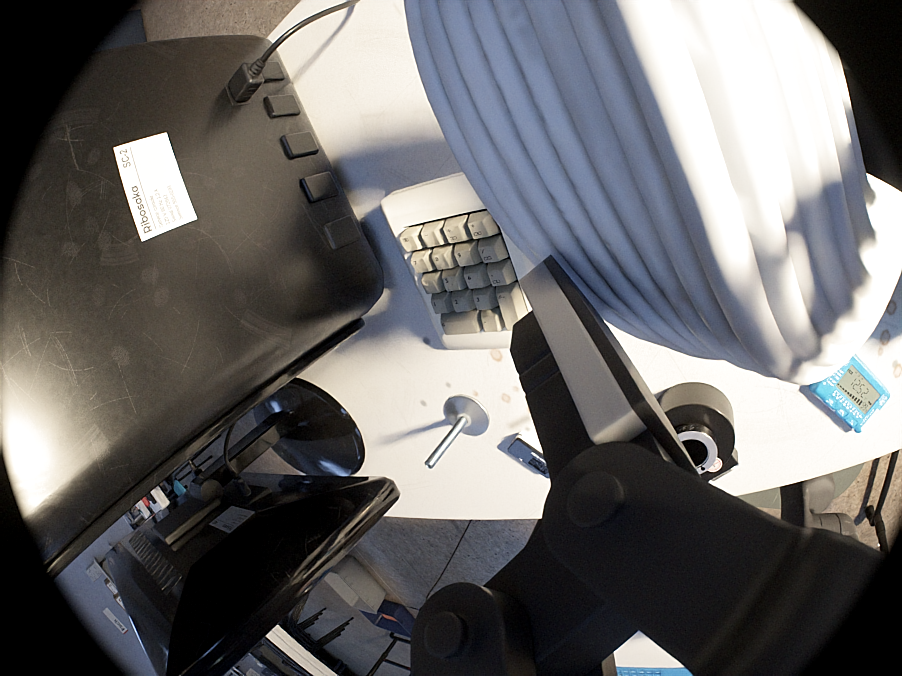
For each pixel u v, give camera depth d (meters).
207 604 0.256
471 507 0.518
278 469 2.183
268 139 0.291
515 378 0.399
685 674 0.516
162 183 0.212
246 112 0.275
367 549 2.135
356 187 0.382
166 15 1.119
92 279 0.168
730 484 0.338
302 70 0.344
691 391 0.306
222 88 0.256
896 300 0.193
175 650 0.203
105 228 0.176
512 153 0.054
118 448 0.166
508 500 0.481
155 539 0.400
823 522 0.326
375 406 0.509
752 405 0.299
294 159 0.311
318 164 0.333
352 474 0.595
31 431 0.121
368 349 0.470
